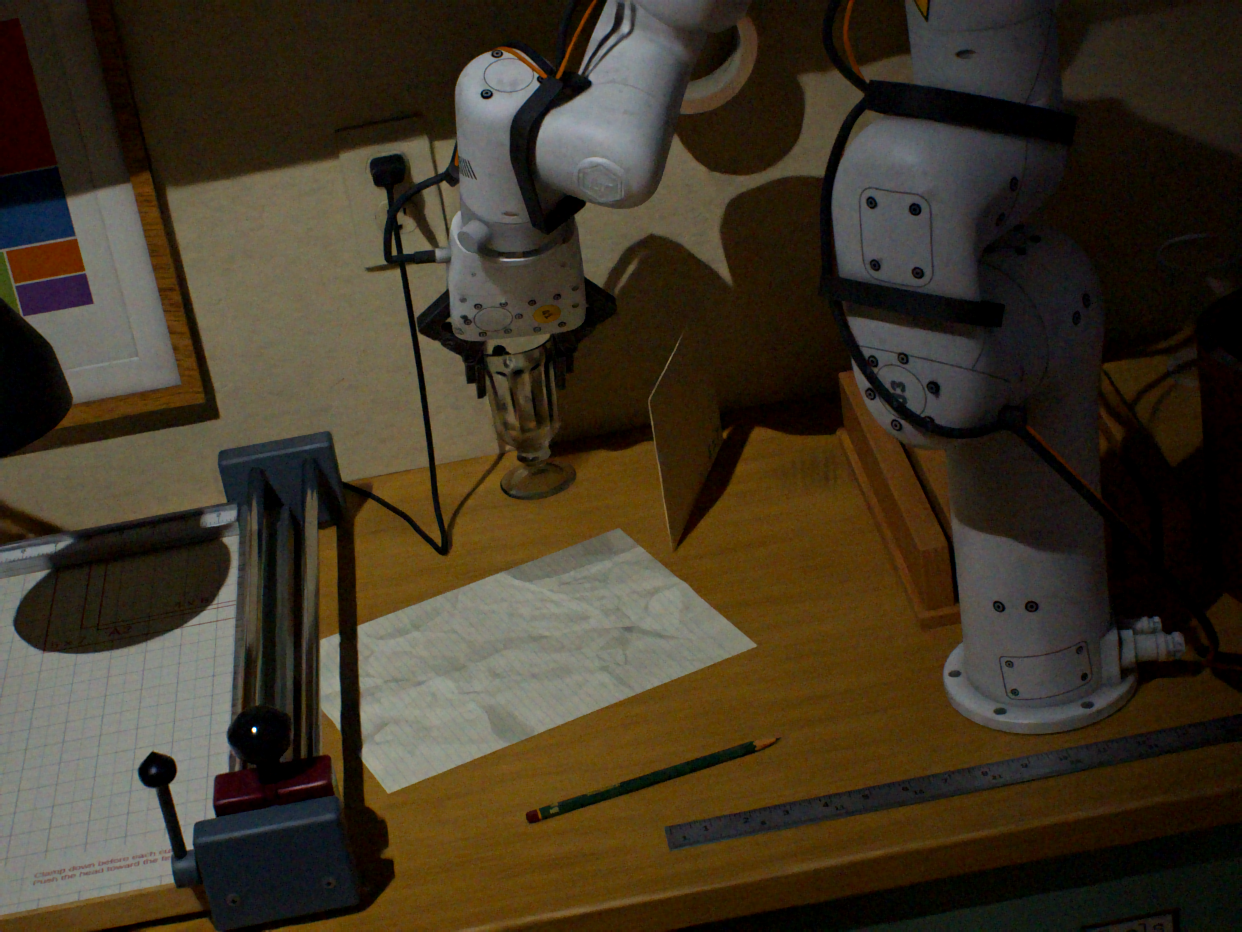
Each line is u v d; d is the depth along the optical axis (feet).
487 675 5.769
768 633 5.756
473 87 5.571
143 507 6.717
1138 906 5.162
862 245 4.682
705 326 6.473
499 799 5.326
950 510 5.244
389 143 6.332
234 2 6.148
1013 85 4.676
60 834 5.275
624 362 6.688
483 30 6.248
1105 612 5.263
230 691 5.686
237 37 6.187
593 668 5.730
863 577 5.914
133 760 5.489
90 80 6.159
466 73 5.606
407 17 6.212
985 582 5.179
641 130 5.503
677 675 5.651
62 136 6.218
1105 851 5.091
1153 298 6.780
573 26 6.269
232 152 6.314
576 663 5.759
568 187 5.599
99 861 5.166
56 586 6.256
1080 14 6.404
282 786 5.014
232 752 4.993
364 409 6.664
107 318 6.442
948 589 5.643
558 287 6.028
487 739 5.534
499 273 5.954
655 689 5.617
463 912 4.997
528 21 6.251
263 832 4.921
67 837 5.261
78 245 6.347
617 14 5.670
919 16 4.683
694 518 6.288
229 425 6.641
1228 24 6.460
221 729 5.549
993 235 4.685
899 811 5.080
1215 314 5.539
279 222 6.409
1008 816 5.012
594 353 6.667
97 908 5.057
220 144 6.301
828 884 4.989
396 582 6.223
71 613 6.121
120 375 6.510
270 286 6.482
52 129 6.208
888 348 4.746
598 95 5.549
